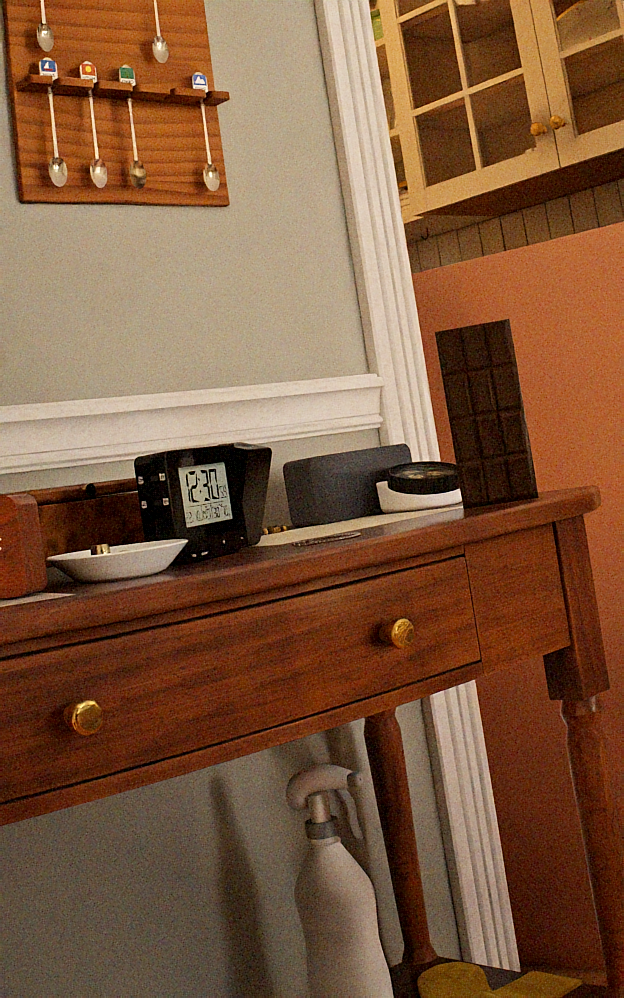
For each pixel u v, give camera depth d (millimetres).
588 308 1888
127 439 1365
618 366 1855
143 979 1213
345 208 1676
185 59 1537
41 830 1188
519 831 1891
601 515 1855
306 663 1010
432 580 1125
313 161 1657
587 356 1884
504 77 3237
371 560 1035
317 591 1045
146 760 890
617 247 1868
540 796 1876
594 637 1251
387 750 1416
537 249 1941
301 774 1274
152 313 1436
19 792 817
